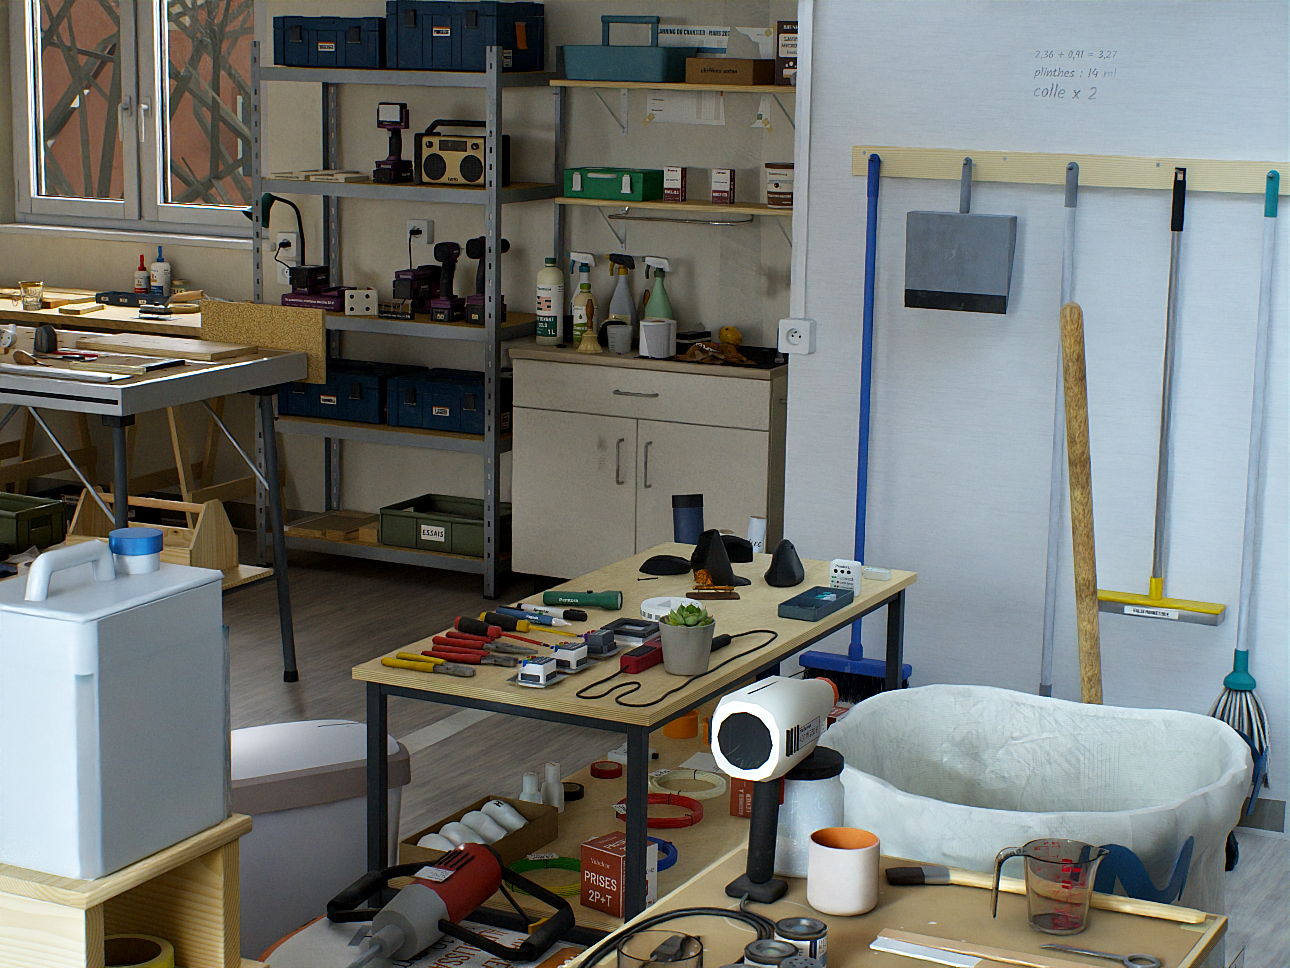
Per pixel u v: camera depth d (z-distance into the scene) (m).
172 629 2.427
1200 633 5.466
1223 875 3.885
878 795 3.657
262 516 7.941
